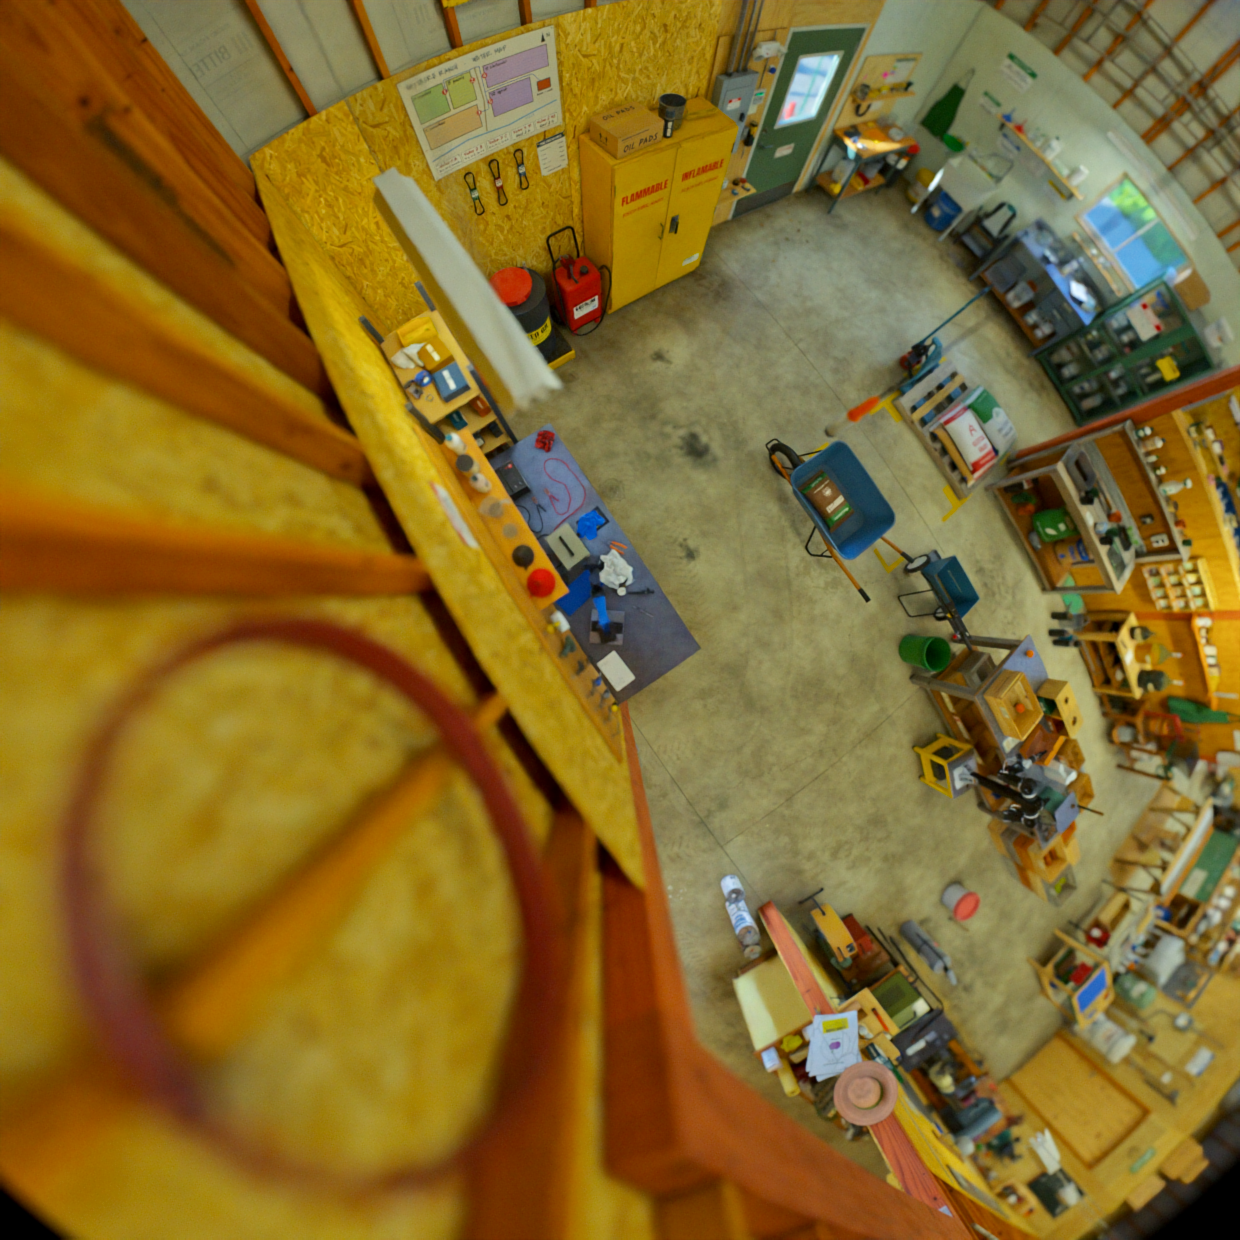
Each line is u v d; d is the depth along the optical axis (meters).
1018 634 3.373
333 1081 0.193
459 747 0.580
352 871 0.318
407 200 1.306
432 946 0.439
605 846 1.202
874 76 2.792
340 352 1.346
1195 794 2.856
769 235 4.104
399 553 1.261
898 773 3.169
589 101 2.130
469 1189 0.157
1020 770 2.194
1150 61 1.169
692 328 3.878
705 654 3.368
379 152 1.766
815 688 3.315
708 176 2.734
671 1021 0.525
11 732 0.164
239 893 0.280
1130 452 2.379
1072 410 3.744
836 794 3.150
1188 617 2.201
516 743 1.193
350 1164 0.125
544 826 0.991
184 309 0.721
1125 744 2.909
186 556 0.378
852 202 4.243
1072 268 3.017
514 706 0.997
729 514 3.569
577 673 1.733
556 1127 0.229
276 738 0.464
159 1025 0.092
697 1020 2.732
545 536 2.626
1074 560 3.158
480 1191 0.154
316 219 1.879
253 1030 0.183
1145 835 2.777
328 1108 0.165
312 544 0.616
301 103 1.352
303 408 0.850
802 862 3.041
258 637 0.343
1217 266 1.682
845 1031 1.520
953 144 3.443
